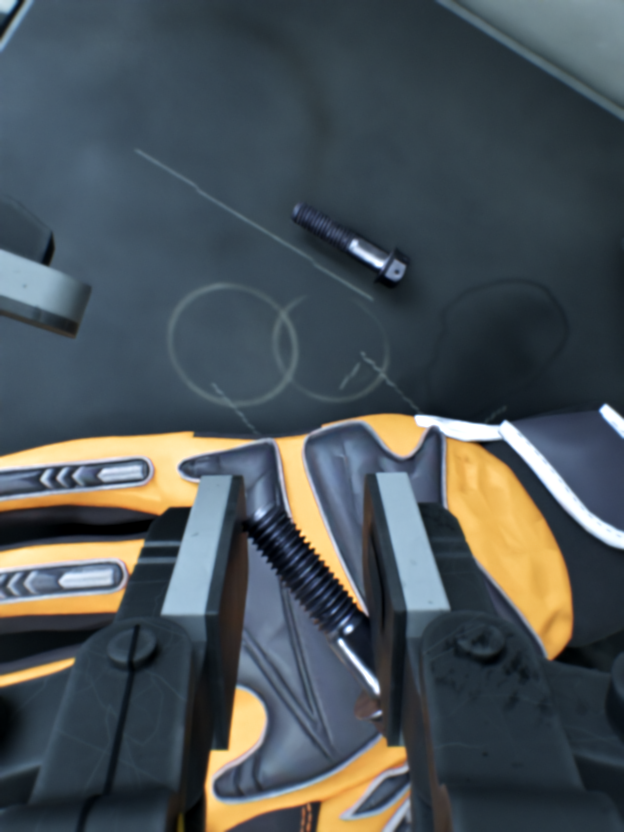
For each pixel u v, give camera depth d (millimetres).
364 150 229
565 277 234
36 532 218
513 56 234
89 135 222
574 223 234
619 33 217
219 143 226
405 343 229
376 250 217
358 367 228
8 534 218
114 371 221
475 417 230
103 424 221
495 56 234
